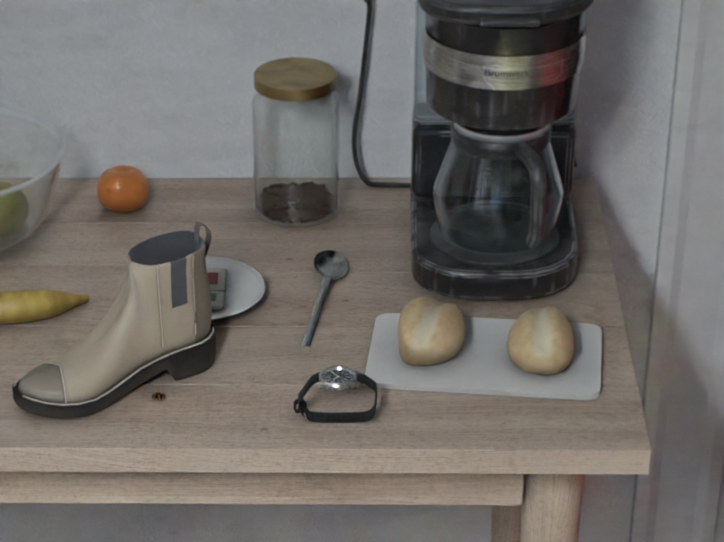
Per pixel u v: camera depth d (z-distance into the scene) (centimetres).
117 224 247.2
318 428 210.4
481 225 235.3
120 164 258.1
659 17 245.3
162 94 252.8
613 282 233.7
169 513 286.8
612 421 210.5
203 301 215.4
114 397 214.0
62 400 211.1
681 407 273.2
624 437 208.1
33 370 213.1
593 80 249.9
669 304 264.1
